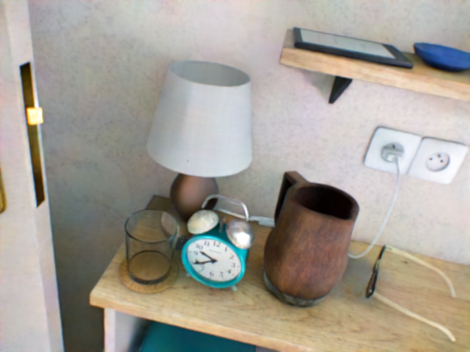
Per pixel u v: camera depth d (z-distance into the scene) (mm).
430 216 763
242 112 589
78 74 734
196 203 674
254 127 730
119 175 833
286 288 601
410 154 698
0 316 662
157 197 816
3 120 470
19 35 433
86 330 1116
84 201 883
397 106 669
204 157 583
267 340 567
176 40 674
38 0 678
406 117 676
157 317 580
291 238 568
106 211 887
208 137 572
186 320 573
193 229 571
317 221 538
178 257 676
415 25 605
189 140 574
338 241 551
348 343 579
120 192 855
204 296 612
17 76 444
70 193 878
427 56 539
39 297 624
